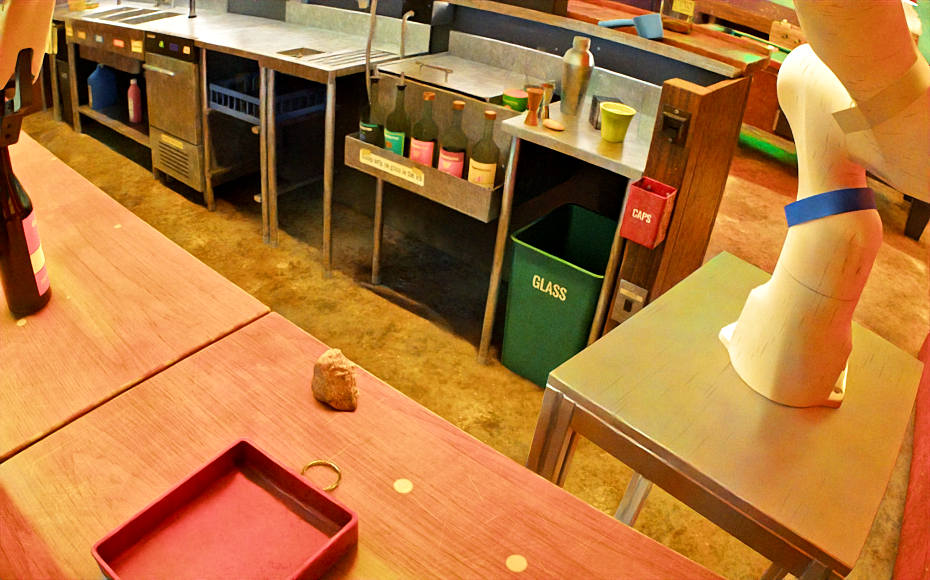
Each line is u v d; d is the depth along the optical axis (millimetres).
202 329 625
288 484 463
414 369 2033
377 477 496
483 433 1827
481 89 1836
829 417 655
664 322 789
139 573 383
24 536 385
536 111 1621
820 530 515
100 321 615
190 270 712
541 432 729
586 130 1656
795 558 523
